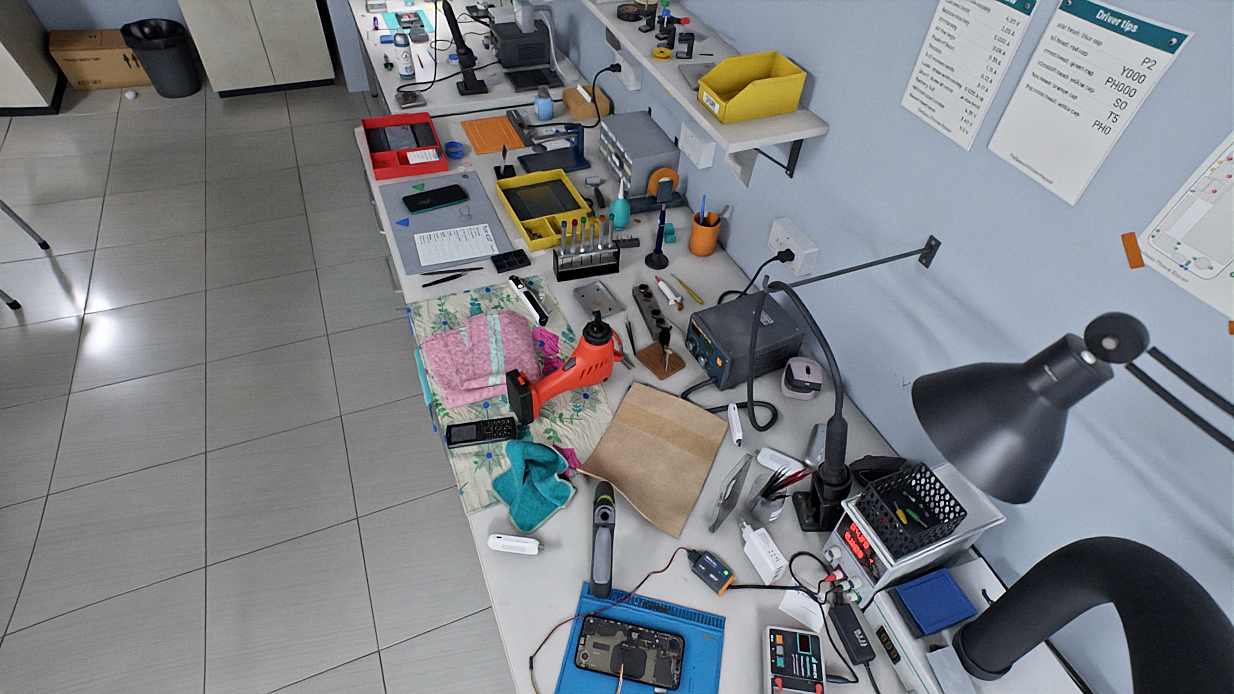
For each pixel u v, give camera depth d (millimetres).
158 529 1927
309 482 2062
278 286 2666
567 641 1029
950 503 1059
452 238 1703
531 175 1882
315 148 3390
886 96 1129
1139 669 538
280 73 3652
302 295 2639
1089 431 935
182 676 1667
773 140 1239
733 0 1466
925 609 998
